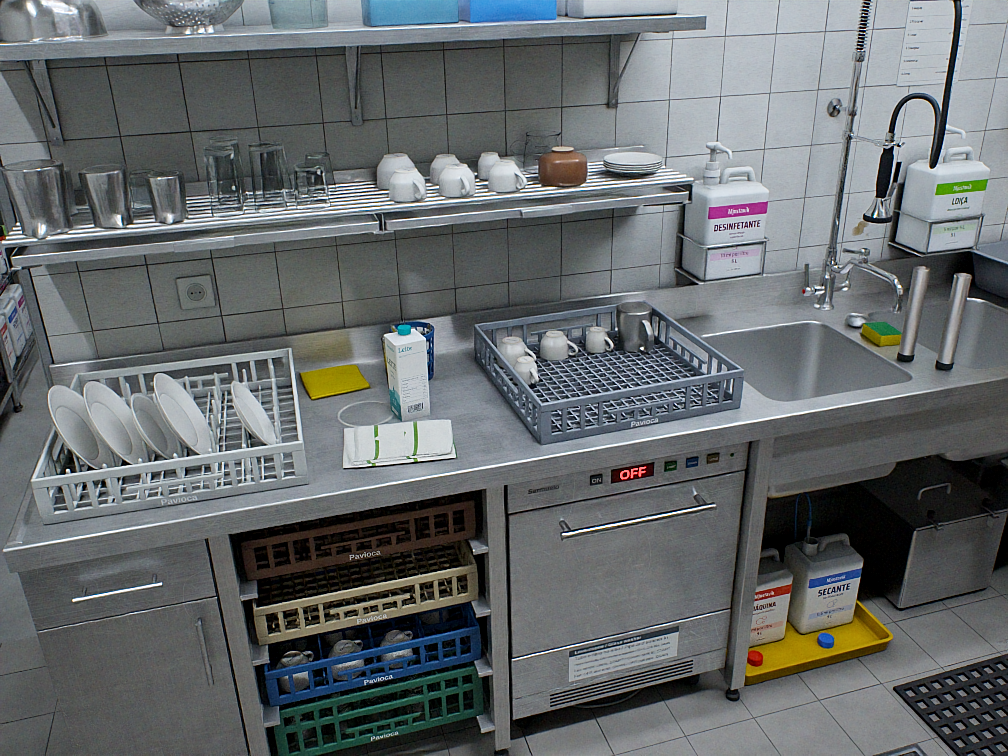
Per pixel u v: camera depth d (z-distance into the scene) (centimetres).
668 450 194.2
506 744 220.0
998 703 234.9
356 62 204.2
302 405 211.1
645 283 250.7
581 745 226.5
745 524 216.1
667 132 234.2
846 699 238.7
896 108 222.5
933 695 237.9
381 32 175.6
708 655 232.8
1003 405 222.9
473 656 211.0
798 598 258.7
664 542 212.3
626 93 226.6
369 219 201.1
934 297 268.7
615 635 220.5
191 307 215.5
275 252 216.9
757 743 225.9
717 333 246.6
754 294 261.1
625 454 191.2
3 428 392.5
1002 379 215.3
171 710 186.9
